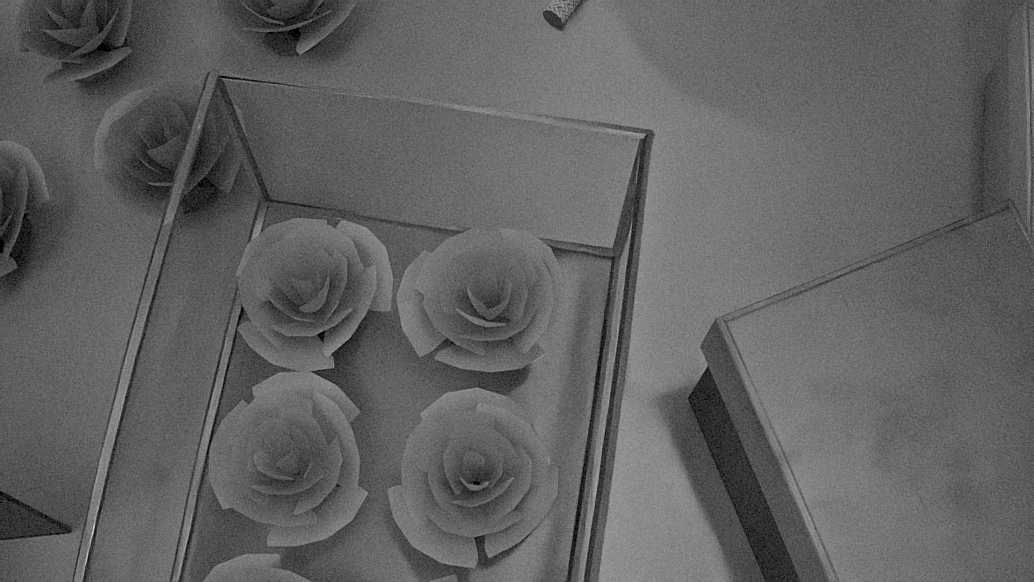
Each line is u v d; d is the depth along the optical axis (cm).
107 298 40.6
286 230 38.7
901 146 43.7
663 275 41.3
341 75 44.4
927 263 33.0
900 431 31.0
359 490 35.8
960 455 30.7
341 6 43.2
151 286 30.7
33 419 38.8
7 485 37.8
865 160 43.4
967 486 30.4
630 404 39.5
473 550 35.2
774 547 34.8
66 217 41.9
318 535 34.8
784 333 32.1
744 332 32.1
